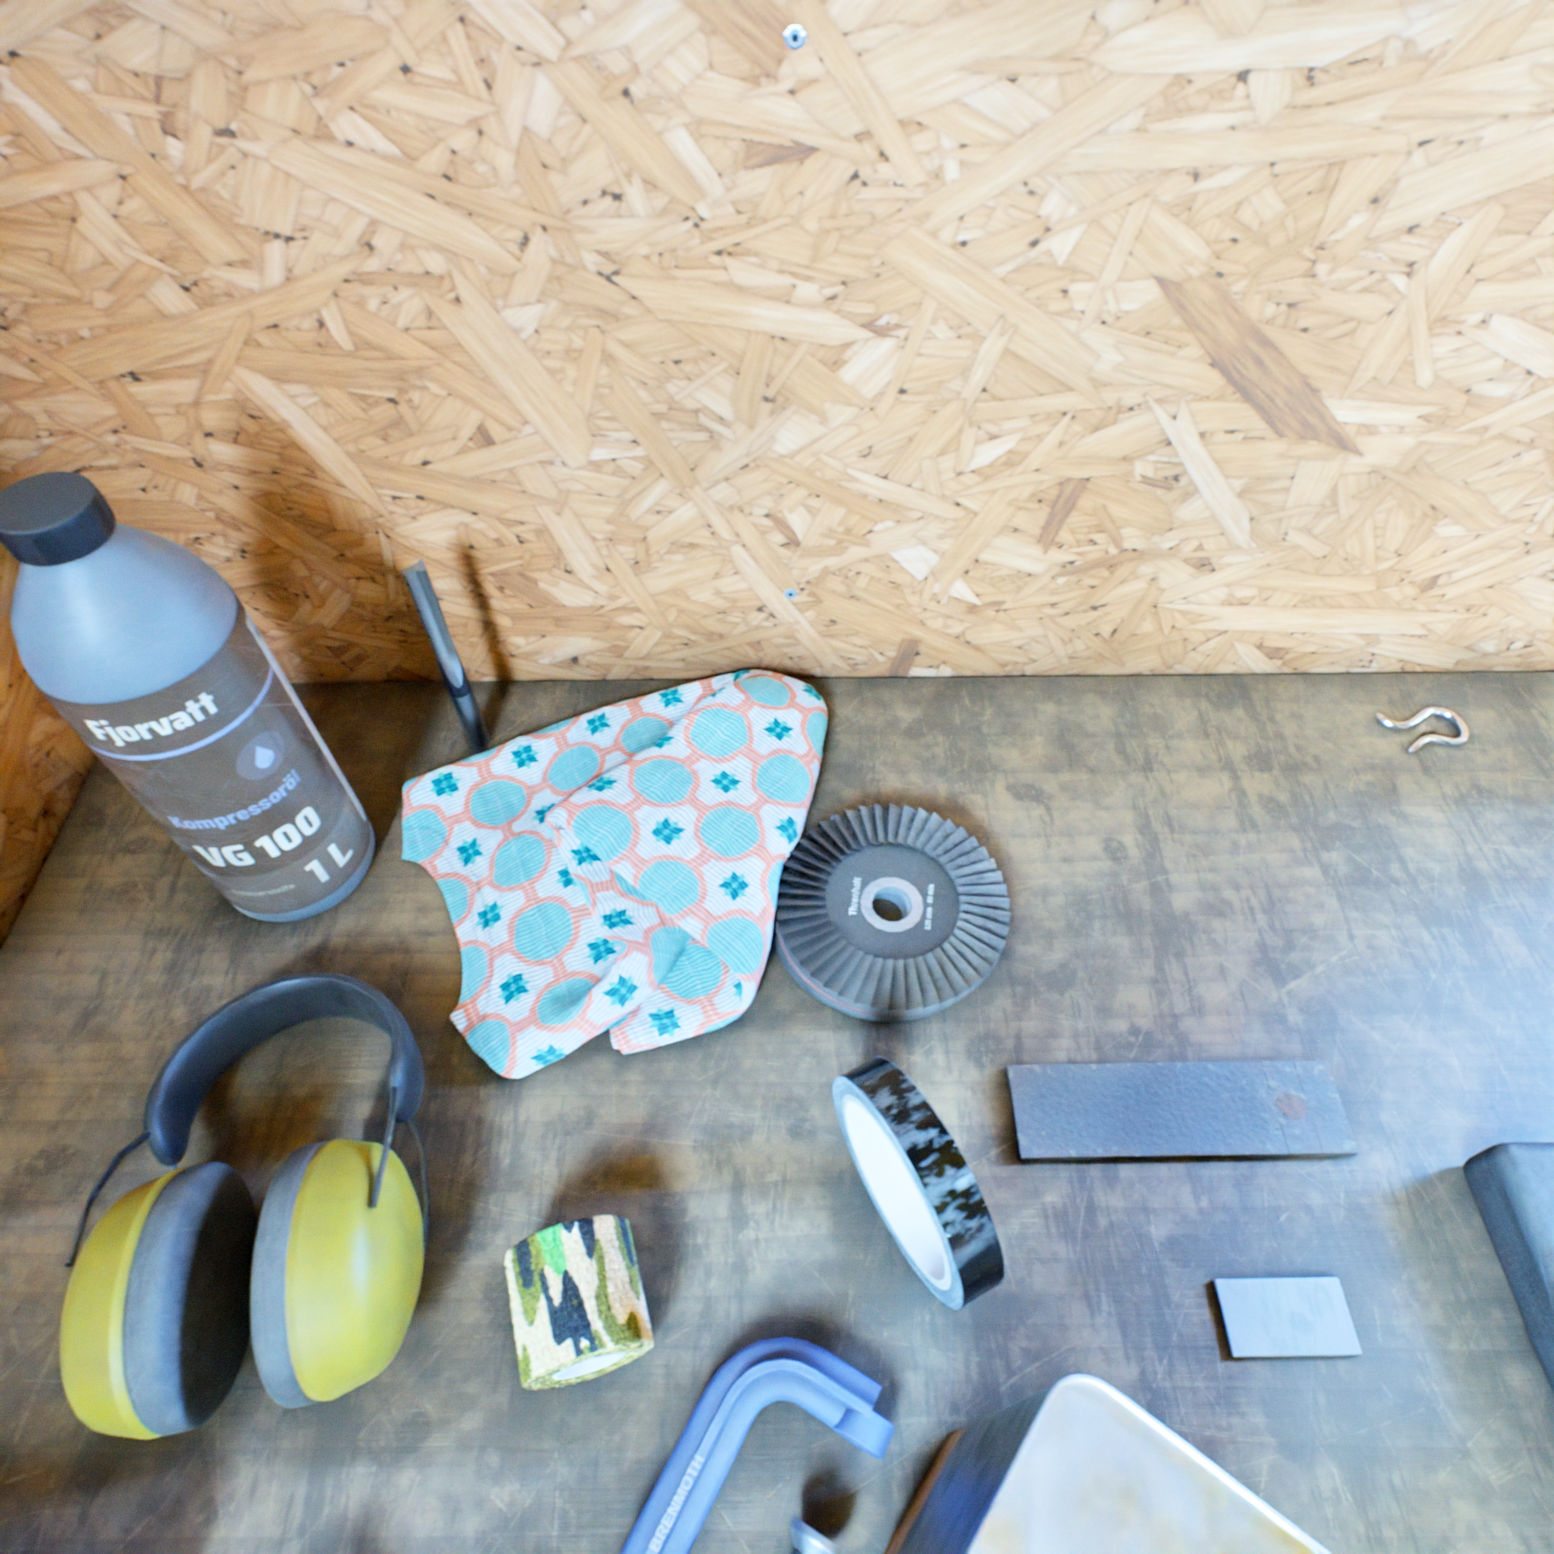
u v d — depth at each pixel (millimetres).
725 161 405
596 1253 400
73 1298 364
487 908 540
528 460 518
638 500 540
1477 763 612
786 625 617
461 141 398
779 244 432
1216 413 502
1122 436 512
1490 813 590
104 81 380
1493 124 399
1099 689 648
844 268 441
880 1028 509
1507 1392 414
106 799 593
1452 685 651
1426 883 561
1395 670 659
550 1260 396
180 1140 451
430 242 429
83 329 458
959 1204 368
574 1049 502
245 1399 412
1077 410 500
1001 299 453
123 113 388
